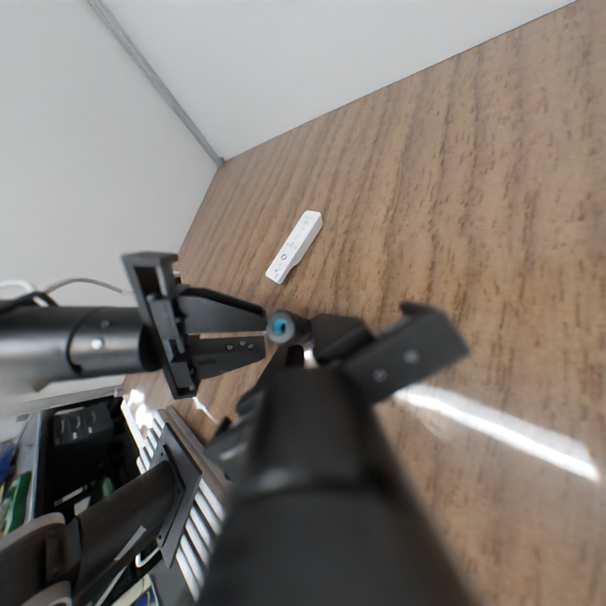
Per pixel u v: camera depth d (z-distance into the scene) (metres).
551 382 0.115
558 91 0.163
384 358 0.059
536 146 0.159
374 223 0.221
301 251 0.248
